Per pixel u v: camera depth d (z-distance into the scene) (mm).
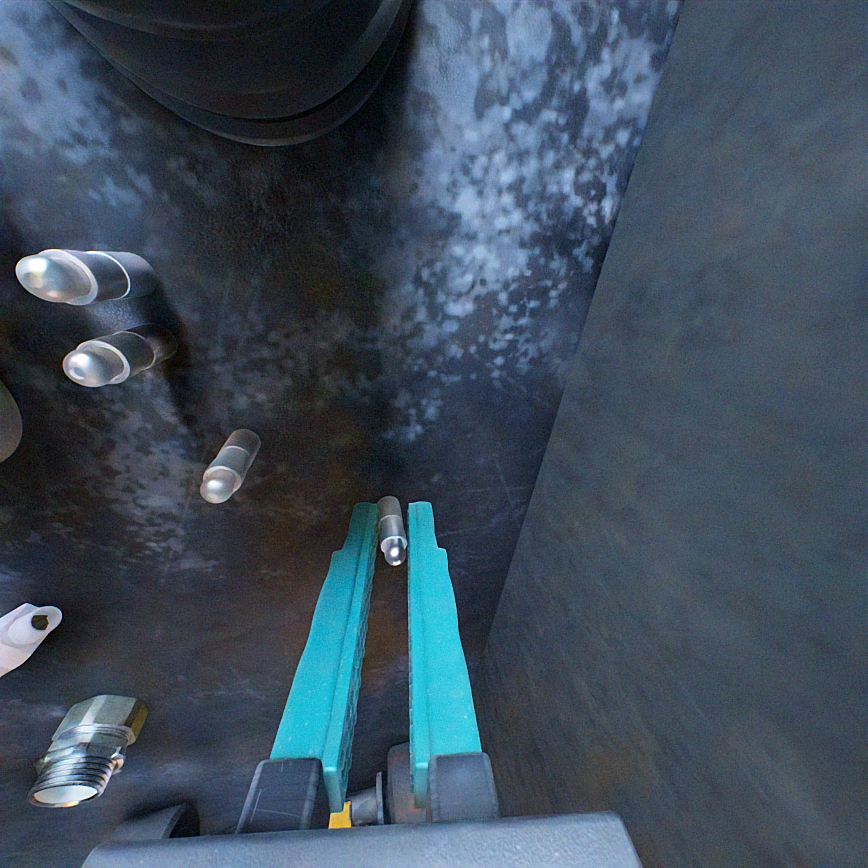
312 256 103
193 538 150
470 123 94
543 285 122
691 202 88
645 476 105
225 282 102
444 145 96
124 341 86
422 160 96
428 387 134
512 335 129
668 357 96
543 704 170
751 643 77
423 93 89
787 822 72
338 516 160
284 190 94
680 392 92
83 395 111
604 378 121
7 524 129
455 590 210
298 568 173
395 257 108
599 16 88
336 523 162
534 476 172
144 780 260
